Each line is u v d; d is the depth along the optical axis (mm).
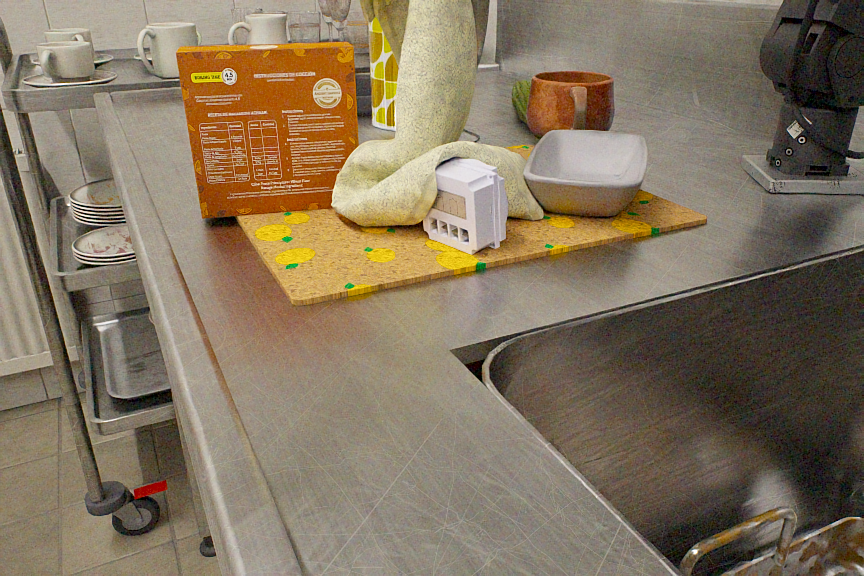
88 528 1463
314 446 312
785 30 605
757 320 490
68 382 1224
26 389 1845
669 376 470
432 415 332
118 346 1593
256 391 351
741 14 807
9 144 1052
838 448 595
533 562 252
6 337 1685
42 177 1536
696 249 514
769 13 776
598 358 434
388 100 849
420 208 505
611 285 460
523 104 878
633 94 988
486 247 509
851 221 564
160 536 1440
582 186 519
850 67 577
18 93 1051
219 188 560
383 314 425
